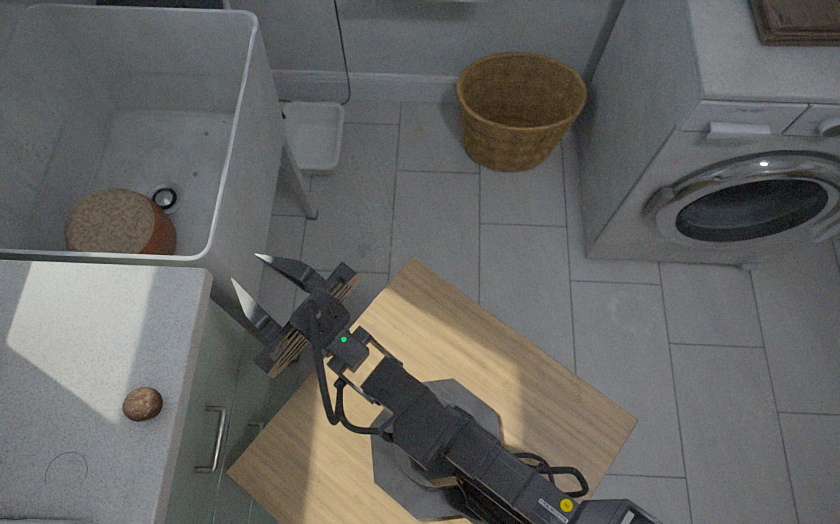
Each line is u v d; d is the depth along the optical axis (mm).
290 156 1525
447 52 1859
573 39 1781
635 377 1695
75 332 811
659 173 1324
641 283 1813
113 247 1080
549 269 1829
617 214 1529
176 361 795
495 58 1804
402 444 558
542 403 888
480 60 1782
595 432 871
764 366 1708
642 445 1620
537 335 1744
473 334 931
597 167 1728
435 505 822
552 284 1809
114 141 1365
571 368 1705
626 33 1510
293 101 1982
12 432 758
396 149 2006
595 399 890
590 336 1743
